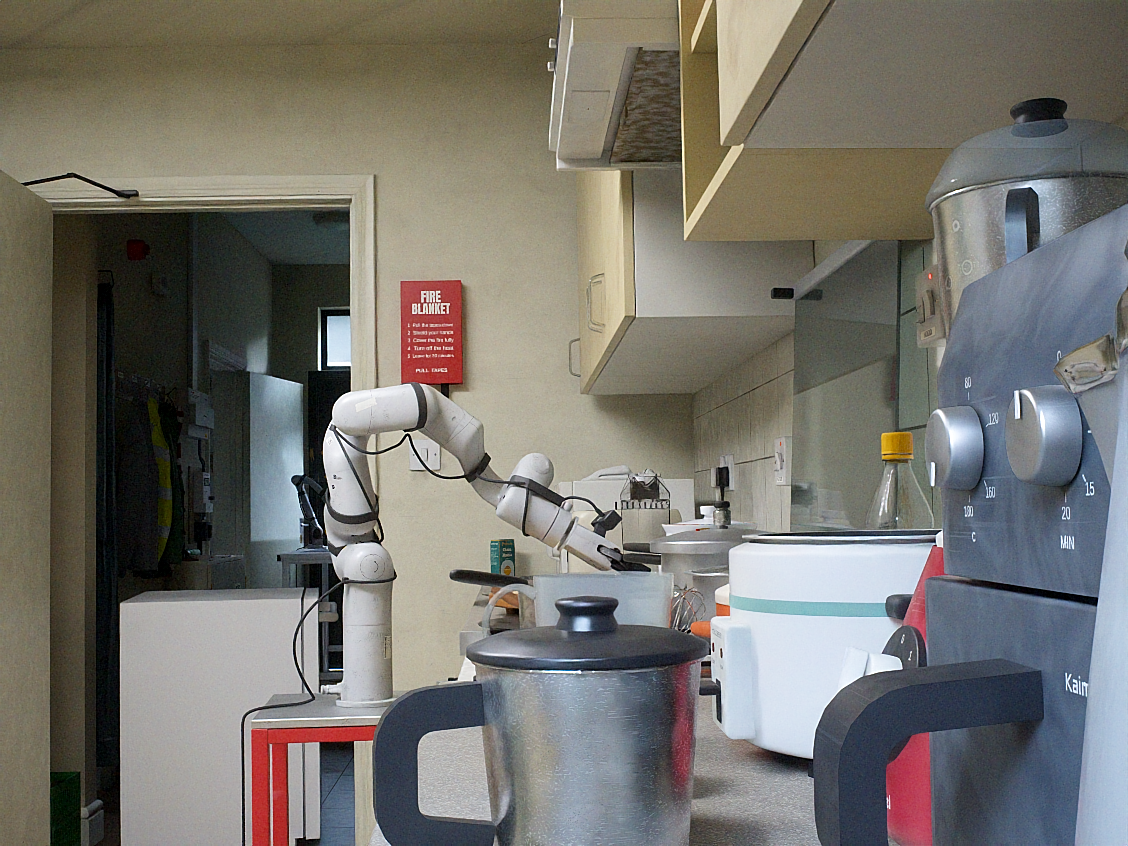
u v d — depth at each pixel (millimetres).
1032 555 433
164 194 3632
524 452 3637
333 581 8947
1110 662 79
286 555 7136
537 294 3668
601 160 2123
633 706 584
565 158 2118
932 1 801
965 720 423
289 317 9056
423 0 3387
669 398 3663
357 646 2468
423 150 3683
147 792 3904
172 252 6401
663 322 2200
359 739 2338
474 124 3694
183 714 3939
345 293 9083
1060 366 124
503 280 3667
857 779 421
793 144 1120
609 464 3644
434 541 3611
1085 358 115
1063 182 672
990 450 471
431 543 3610
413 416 2413
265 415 8233
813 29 859
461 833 607
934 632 537
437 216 3672
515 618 2018
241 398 8012
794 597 925
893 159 1174
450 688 610
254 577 7986
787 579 930
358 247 3643
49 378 3586
